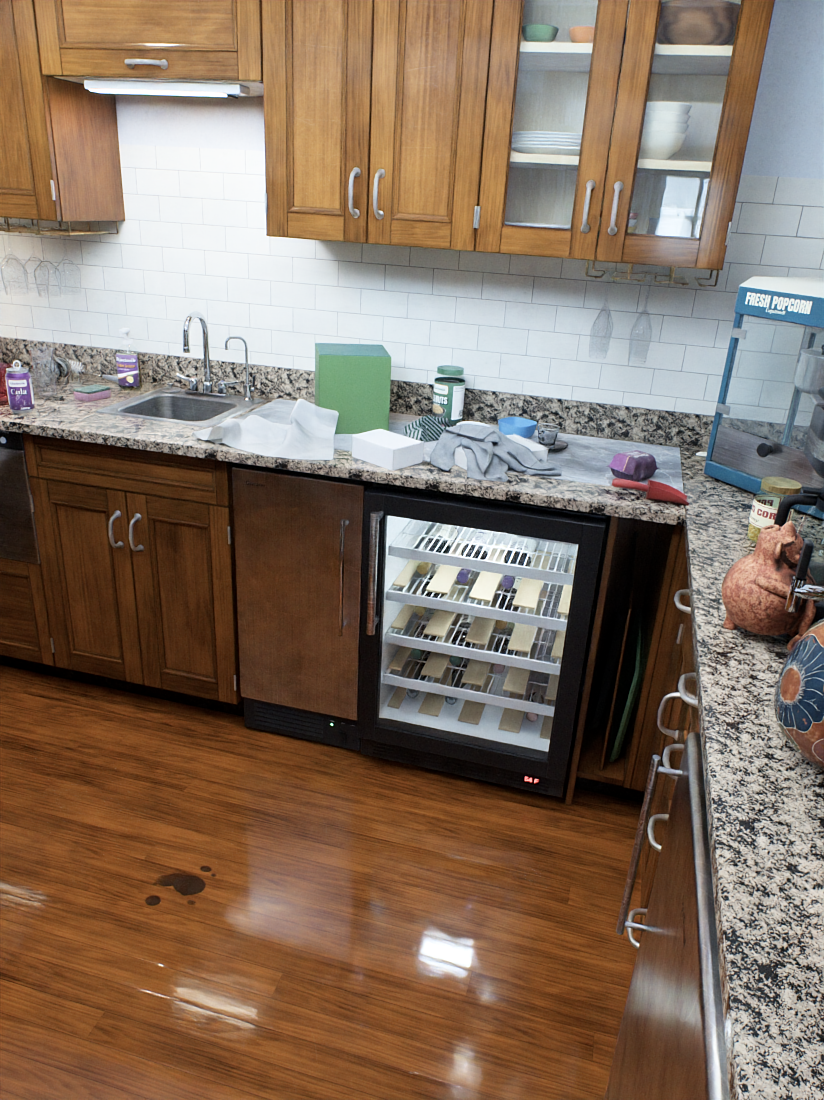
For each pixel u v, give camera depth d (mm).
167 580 2378
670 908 1066
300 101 2027
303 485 2132
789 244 2147
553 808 2284
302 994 1712
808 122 2042
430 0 1870
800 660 997
